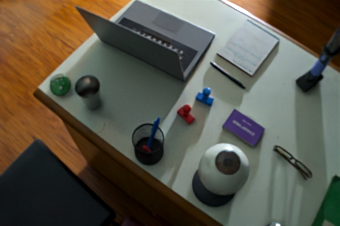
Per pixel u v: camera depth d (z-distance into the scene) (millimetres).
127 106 948
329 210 822
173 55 792
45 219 1018
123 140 899
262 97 991
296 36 2120
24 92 1793
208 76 1013
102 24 851
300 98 999
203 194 832
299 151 916
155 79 996
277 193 855
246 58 1046
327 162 904
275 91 1004
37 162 1107
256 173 878
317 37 2135
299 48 1095
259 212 829
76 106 937
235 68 1034
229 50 1056
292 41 1108
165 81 994
